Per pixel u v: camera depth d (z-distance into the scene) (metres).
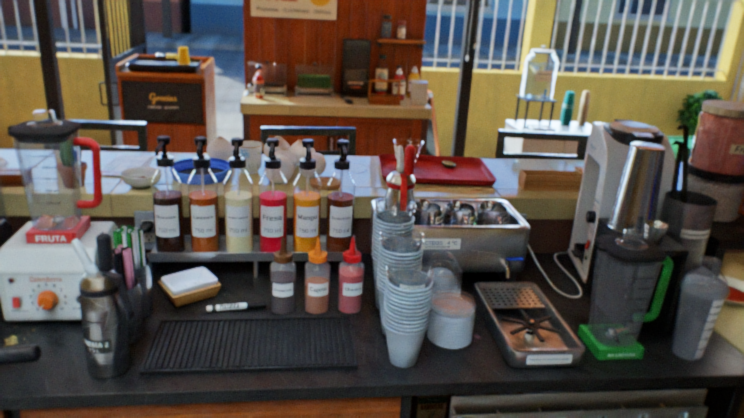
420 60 4.244
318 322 1.458
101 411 1.212
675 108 6.321
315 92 4.082
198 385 1.224
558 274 1.777
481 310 1.528
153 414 1.228
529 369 1.334
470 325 1.394
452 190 1.868
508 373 1.316
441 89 5.963
